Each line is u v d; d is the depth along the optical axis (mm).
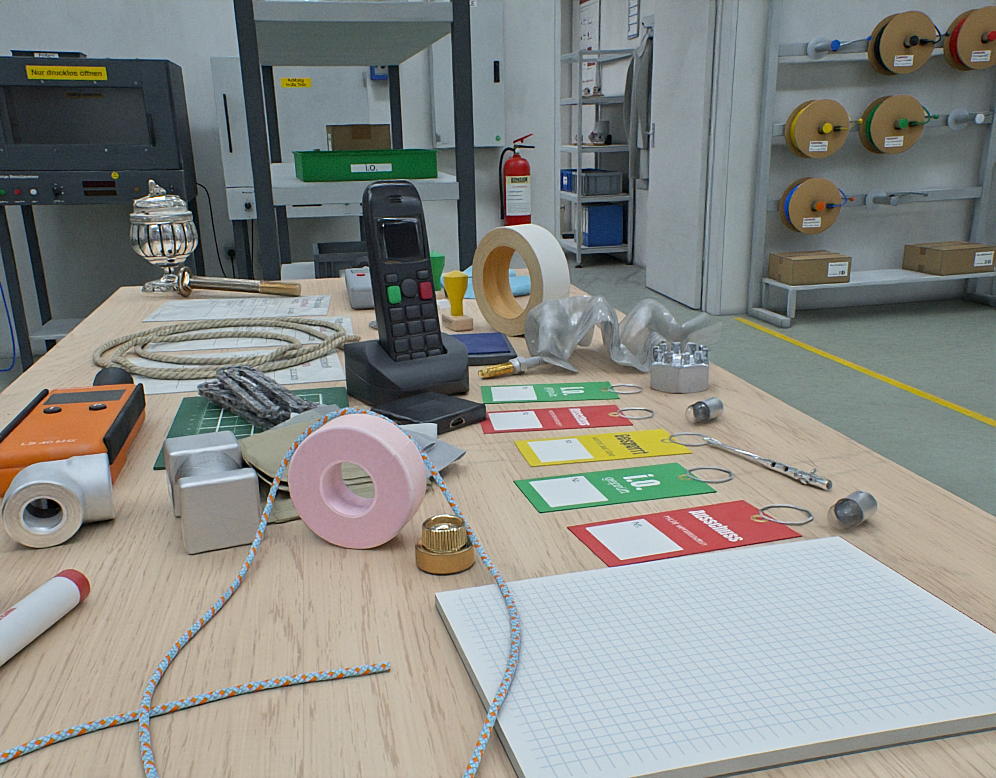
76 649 432
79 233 5053
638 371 879
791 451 658
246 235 5009
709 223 5769
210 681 403
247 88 1945
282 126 4448
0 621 424
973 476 3147
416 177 2235
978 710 362
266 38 2294
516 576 486
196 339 1056
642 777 328
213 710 383
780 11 5291
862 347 4892
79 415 669
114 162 4370
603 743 344
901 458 3321
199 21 4888
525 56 5202
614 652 401
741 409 755
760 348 4941
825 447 664
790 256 5476
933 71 5629
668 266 6375
